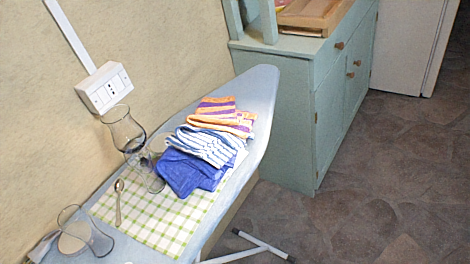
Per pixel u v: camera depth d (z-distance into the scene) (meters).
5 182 0.662
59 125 0.729
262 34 1.174
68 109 0.738
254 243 1.516
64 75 0.708
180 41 0.988
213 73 1.175
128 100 0.879
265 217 1.605
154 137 0.910
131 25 0.823
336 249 1.408
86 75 0.753
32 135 0.683
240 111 0.891
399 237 1.385
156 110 0.981
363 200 1.553
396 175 1.611
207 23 1.072
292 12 1.075
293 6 1.160
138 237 0.677
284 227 1.541
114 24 0.780
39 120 0.687
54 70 0.687
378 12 1.647
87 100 0.738
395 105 1.968
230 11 1.099
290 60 1.083
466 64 2.100
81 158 0.802
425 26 1.630
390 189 1.562
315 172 1.459
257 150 0.786
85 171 0.823
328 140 1.511
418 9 1.594
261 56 1.145
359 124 1.919
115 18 0.778
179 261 0.618
